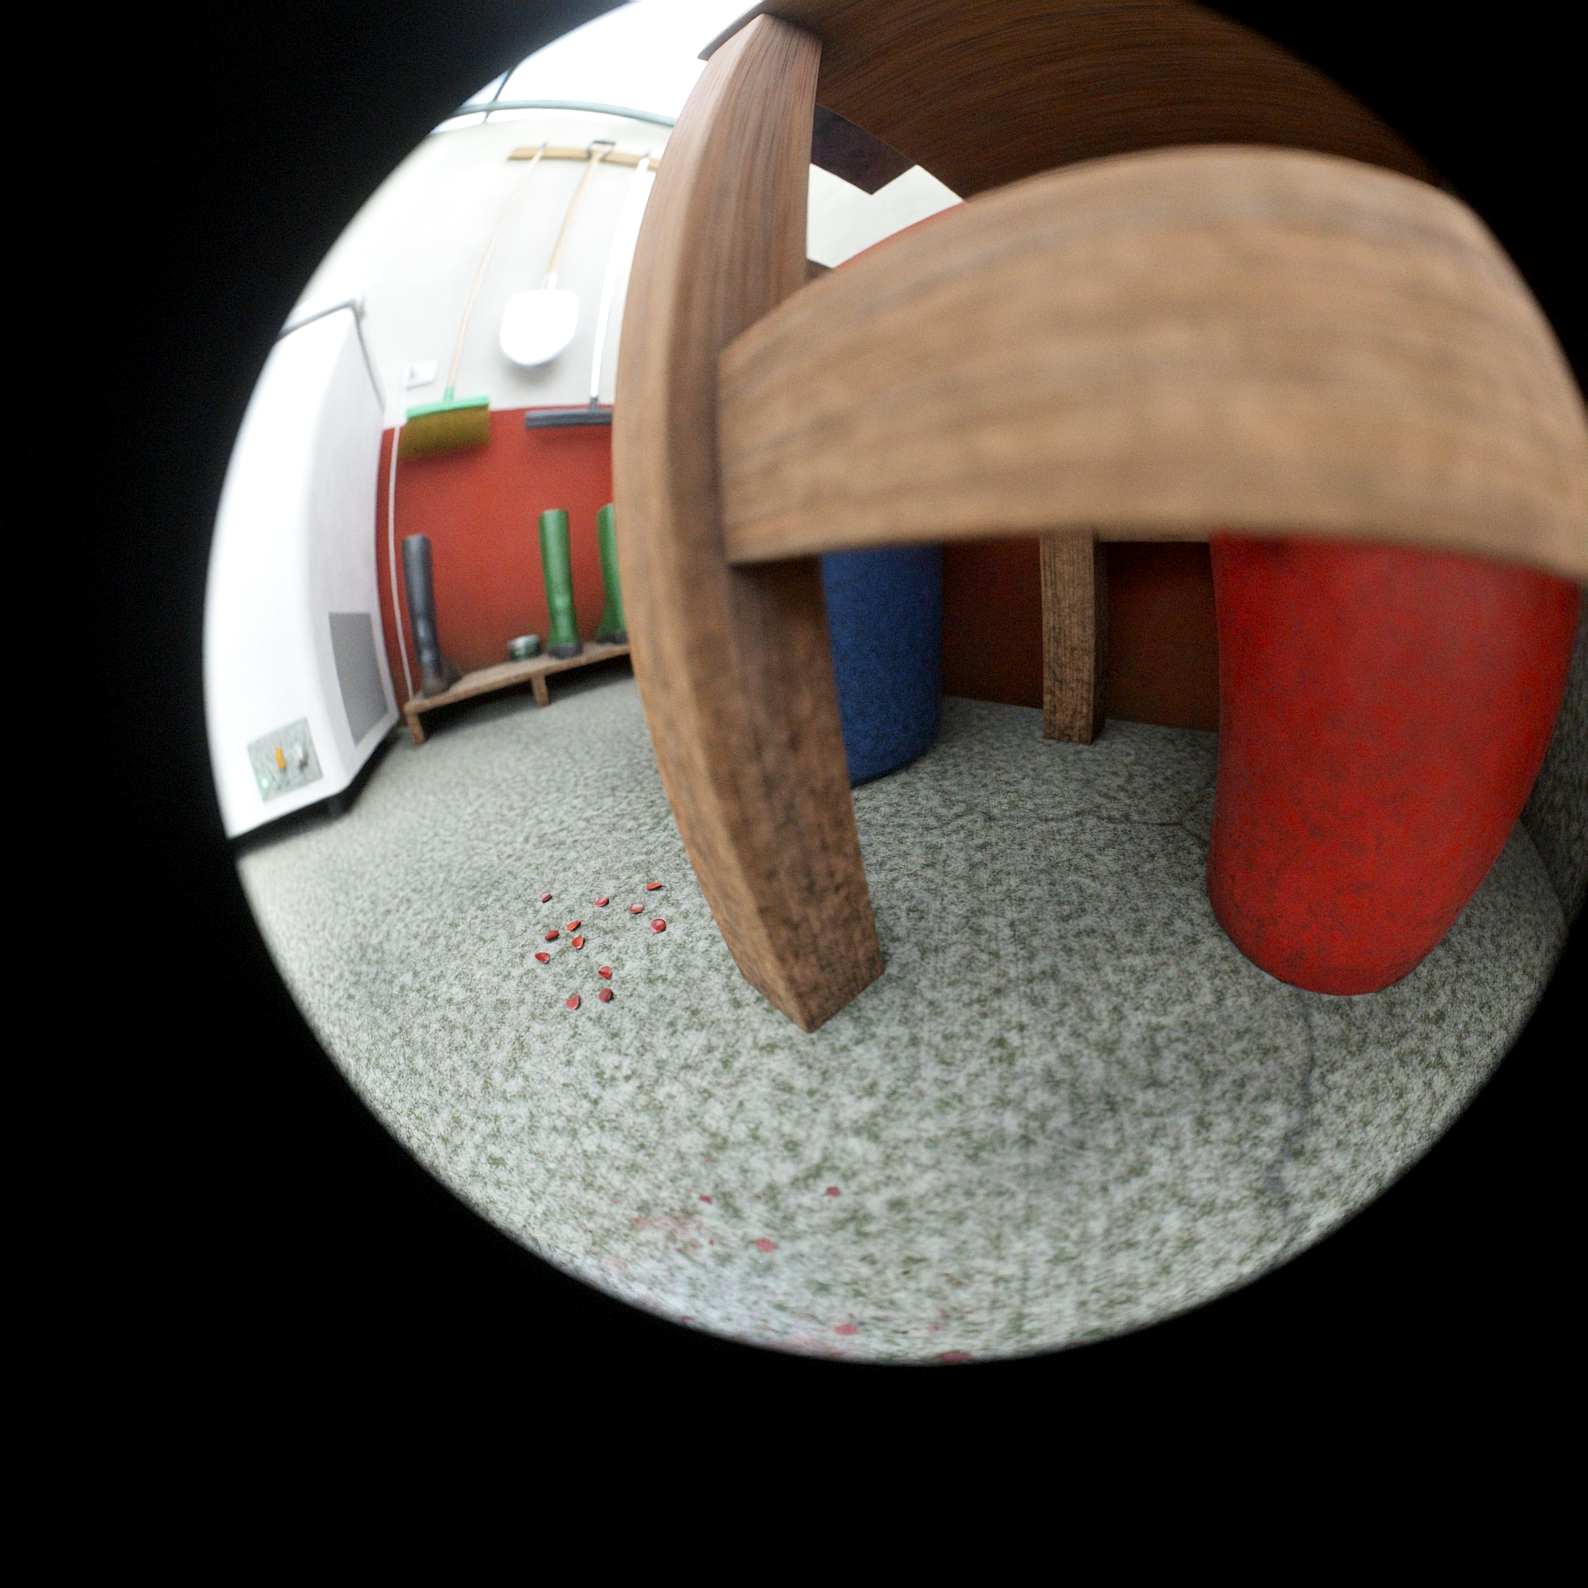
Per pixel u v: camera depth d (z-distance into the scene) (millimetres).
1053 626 466
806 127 103
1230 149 135
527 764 472
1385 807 96
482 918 187
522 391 756
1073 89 125
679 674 124
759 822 144
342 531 265
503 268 527
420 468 558
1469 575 58
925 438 76
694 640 123
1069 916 237
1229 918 184
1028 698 603
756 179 99
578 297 784
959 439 72
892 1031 168
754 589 138
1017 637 594
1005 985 192
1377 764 100
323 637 209
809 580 156
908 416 77
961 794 401
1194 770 381
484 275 485
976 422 69
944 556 635
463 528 710
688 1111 106
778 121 91
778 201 111
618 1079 112
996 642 615
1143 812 332
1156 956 189
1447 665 71
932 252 63
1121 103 128
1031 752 472
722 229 99
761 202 106
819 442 92
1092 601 433
